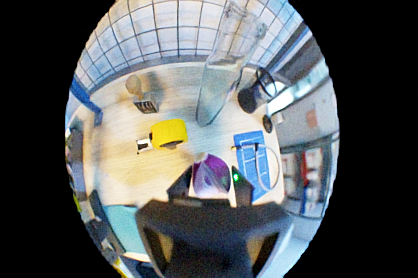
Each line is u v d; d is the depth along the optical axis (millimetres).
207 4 107
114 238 94
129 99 188
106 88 123
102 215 100
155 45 167
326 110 311
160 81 185
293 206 876
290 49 110
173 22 132
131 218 135
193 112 217
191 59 201
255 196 206
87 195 95
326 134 352
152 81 176
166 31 146
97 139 146
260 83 160
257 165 217
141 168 168
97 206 99
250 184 65
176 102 213
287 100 1928
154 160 178
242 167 213
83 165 110
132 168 163
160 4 85
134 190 155
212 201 58
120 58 144
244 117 247
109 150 154
